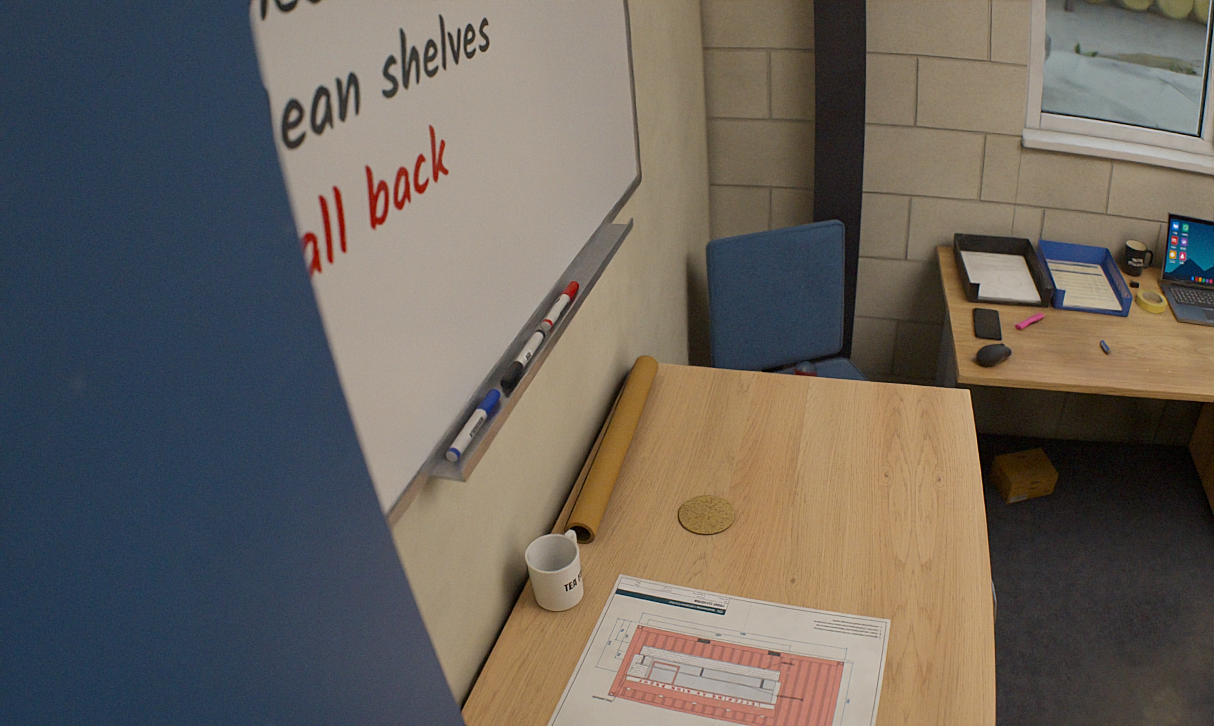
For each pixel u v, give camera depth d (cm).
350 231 69.9
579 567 111.3
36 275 23.8
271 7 55.4
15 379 23.2
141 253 28.9
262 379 37.0
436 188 84.4
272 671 38.3
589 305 142.4
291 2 57.5
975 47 200.4
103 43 25.0
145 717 29.0
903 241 238.9
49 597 24.4
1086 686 164.9
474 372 97.2
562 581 109.0
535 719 96.1
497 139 97.8
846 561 114.9
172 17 28.3
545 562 116.3
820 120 218.3
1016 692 170.1
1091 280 204.8
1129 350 173.1
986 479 243.4
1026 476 229.2
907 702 90.9
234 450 35.4
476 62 90.2
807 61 219.8
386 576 49.2
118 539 28.4
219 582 34.5
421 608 89.6
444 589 95.2
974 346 183.4
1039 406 251.3
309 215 63.9
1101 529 212.9
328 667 43.3
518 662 104.8
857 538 118.8
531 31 104.5
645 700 97.3
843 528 121.1
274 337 37.7
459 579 99.1
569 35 118.5
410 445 83.4
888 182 230.8
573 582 110.4
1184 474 224.4
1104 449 245.2
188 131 30.5
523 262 109.3
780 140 235.2
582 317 139.1
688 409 153.7
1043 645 181.0
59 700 24.2
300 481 40.4
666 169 192.1
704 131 237.5
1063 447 250.4
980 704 87.9
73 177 25.0
